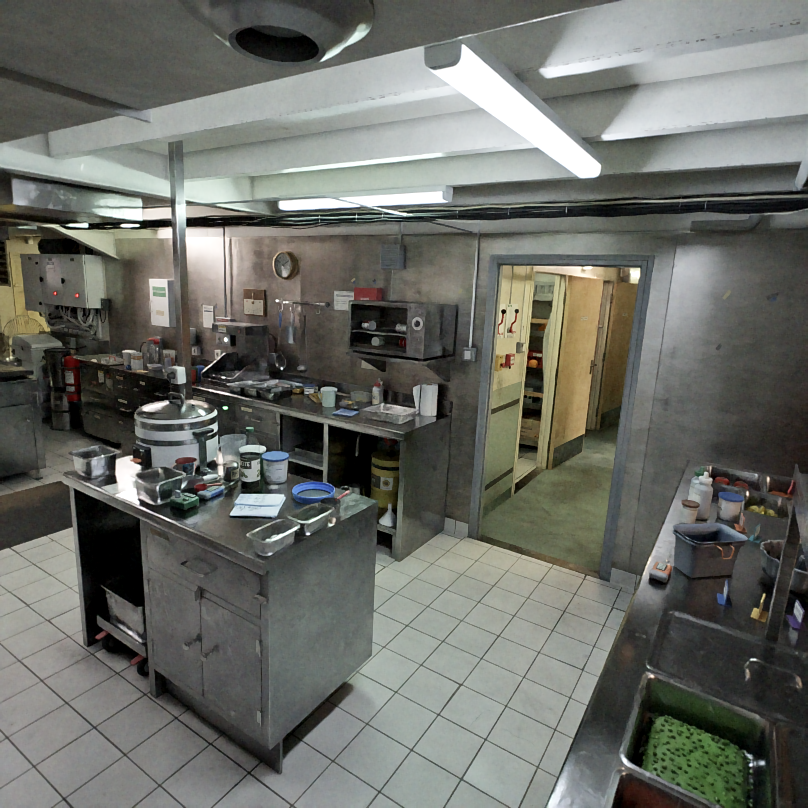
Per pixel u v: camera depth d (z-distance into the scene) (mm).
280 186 3352
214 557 1924
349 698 2372
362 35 598
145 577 2210
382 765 2049
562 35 1221
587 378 5896
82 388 5795
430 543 3838
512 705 2374
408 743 2153
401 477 3440
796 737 1135
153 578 2177
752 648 1419
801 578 1644
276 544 1788
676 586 1708
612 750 1082
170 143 2576
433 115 2072
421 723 2255
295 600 1910
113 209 2927
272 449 4069
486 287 3584
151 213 5083
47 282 6389
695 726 1258
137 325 5872
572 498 4800
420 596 3177
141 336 5863
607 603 3192
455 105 1949
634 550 3316
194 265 5194
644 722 1276
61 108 951
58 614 2859
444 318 3592
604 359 7016
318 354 4494
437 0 536
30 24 629
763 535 2110
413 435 3450
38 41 675
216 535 1905
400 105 1977
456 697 2406
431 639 2794
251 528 1972
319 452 3950
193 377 4648
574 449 5949
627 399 3196
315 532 1963
